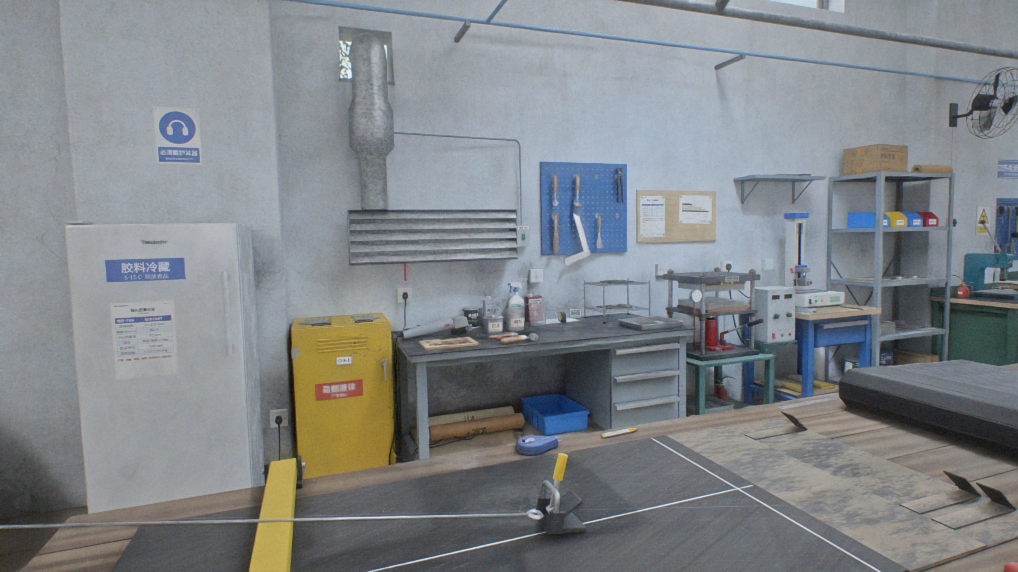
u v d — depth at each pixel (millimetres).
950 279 4404
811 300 3881
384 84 3023
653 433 1527
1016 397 1414
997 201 5222
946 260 4425
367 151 3001
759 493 1142
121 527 1081
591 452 1376
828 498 1121
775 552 931
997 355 4246
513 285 3477
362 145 2978
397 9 2957
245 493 1216
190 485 2212
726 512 1067
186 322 2171
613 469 1274
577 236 3695
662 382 3186
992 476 1220
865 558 909
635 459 1327
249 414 2353
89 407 2076
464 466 1334
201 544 994
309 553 958
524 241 3523
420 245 3205
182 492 2204
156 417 2156
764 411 1693
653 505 1101
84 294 2049
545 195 3595
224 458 2250
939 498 1110
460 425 3164
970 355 4422
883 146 4154
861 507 1082
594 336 3001
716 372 3995
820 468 1271
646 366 3141
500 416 3276
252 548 978
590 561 917
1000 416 1322
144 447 2148
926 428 1495
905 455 1347
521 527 1029
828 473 1236
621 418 3104
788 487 1173
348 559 938
